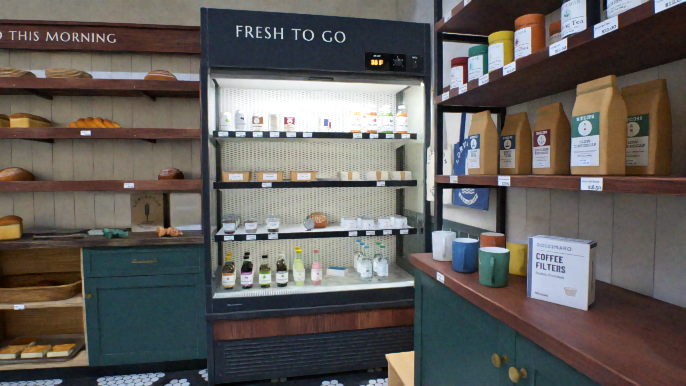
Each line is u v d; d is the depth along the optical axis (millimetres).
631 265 918
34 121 2023
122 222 2343
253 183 2033
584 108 753
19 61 2192
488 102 1323
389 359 1796
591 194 1040
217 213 2407
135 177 2347
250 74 1950
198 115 2405
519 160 1152
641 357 586
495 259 965
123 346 1995
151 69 2343
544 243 863
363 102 2524
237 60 1884
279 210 2446
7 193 2209
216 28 1859
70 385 1930
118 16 2300
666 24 600
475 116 1191
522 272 1079
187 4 2375
